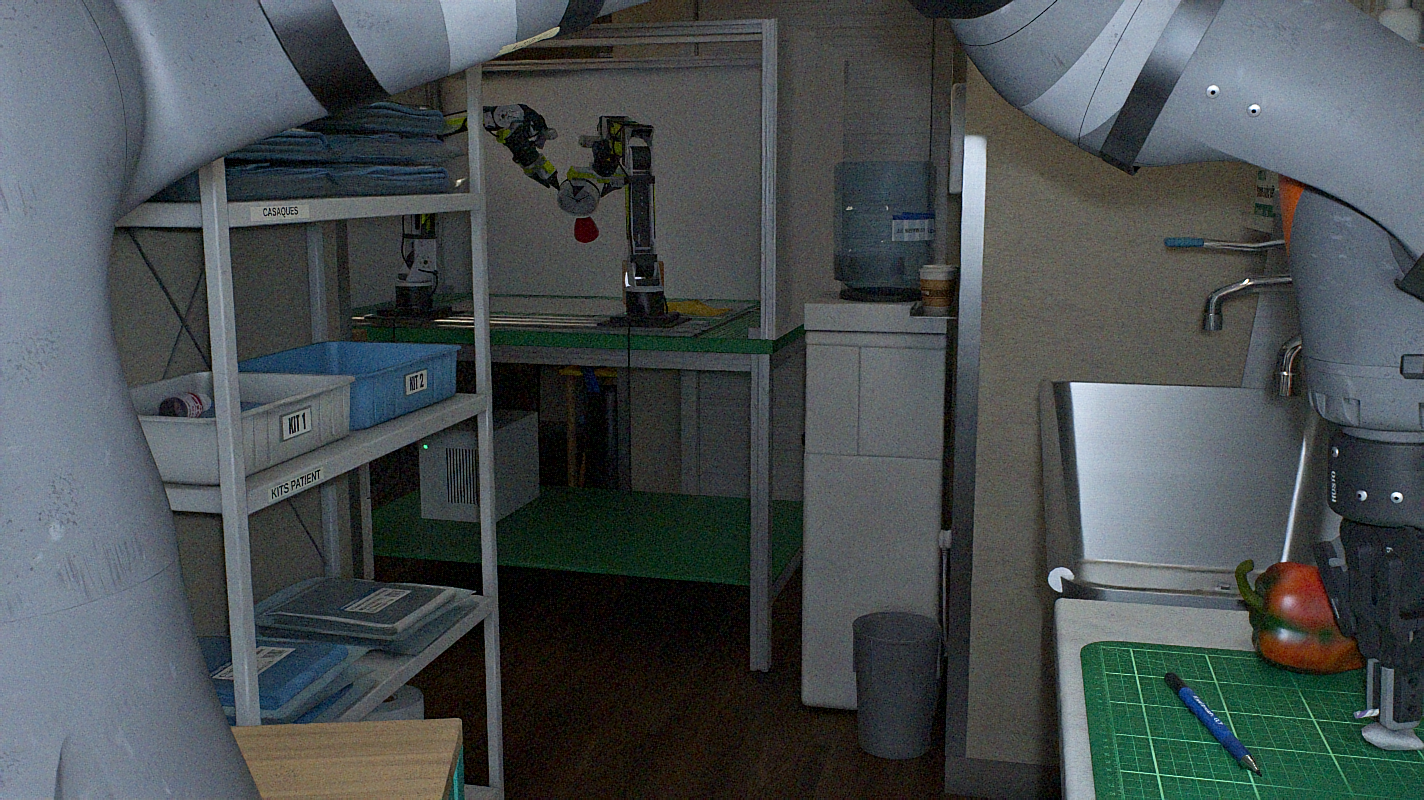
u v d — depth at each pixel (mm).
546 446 5961
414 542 3585
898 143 4060
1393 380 688
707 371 4327
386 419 1985
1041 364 2453
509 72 4092
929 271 2593
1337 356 708
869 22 4019
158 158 589
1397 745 755
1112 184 2370
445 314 3377
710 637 3519
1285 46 620
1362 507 723
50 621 517
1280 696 841
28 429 493
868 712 2797
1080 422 2107
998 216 2426
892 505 2898
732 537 3628
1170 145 655
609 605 3779
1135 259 2383
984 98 2396
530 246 4171
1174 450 2077
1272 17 622
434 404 2141
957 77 3983
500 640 3499
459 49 581
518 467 3923
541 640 3499
